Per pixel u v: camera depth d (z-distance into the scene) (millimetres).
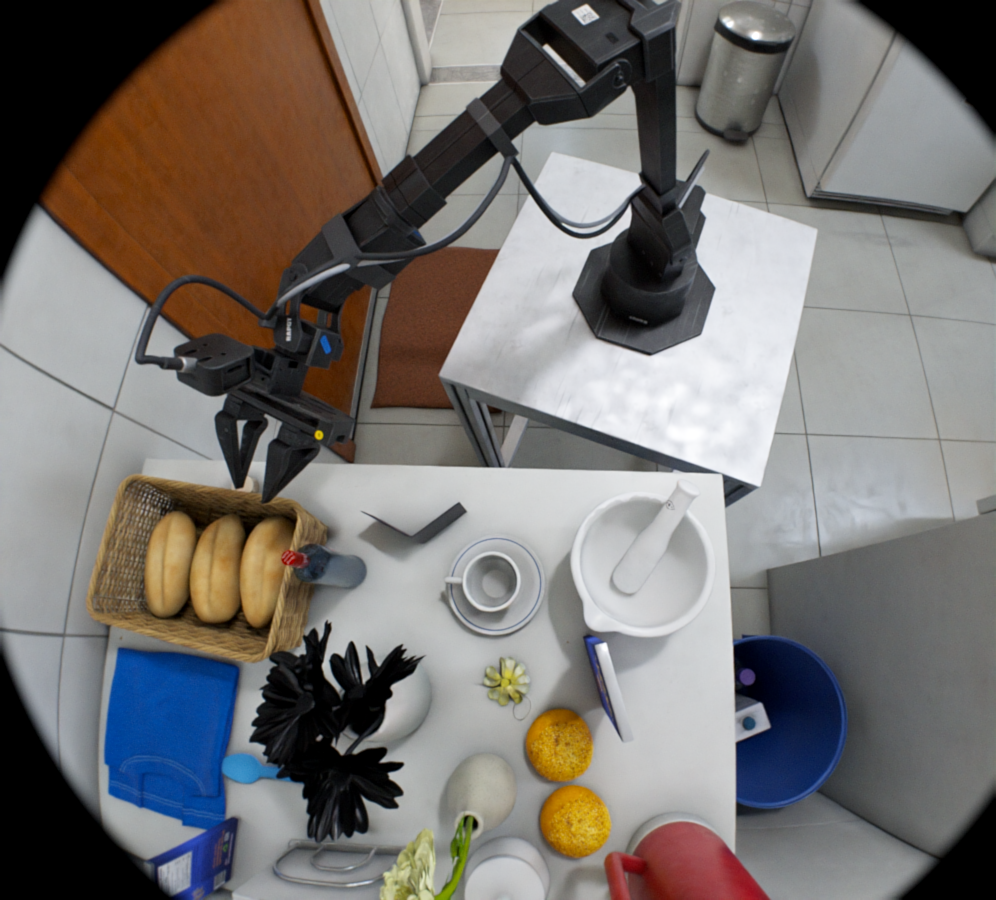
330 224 398
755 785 870
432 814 513
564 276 756
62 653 518
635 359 710
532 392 700
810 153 1607
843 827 752
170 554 552
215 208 788
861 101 1269
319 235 403
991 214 1481
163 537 564
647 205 567
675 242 573
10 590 445
